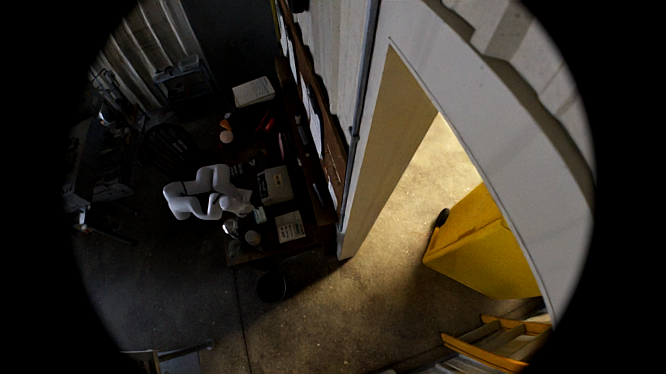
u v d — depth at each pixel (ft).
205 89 9.195
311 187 4.518
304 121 5.259
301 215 5.192
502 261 4.540
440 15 0.694
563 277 0.481
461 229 5.400
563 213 0.466
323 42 2.487
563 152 0.453
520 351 3.566
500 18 0.499
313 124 3.912
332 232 5.019
